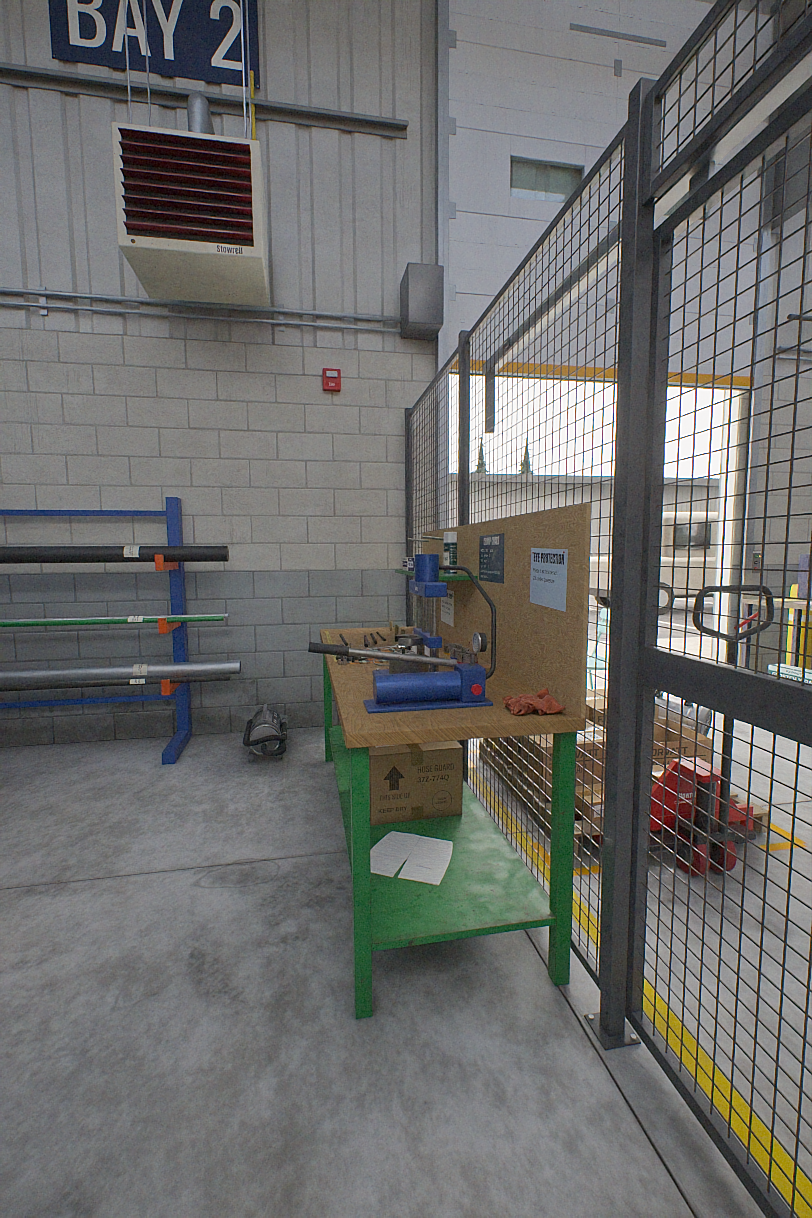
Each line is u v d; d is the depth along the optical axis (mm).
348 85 3783
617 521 1367
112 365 3659
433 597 1842
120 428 3704
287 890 2132
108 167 3541
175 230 2867
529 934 1876
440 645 1868
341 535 4053
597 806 2421
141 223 2807
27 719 3772
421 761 2214
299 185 3785
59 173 3493
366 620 4151
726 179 1070
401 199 3901
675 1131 1234
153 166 2840
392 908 1680
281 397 3879
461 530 2651
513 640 2030
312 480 3976
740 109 989
